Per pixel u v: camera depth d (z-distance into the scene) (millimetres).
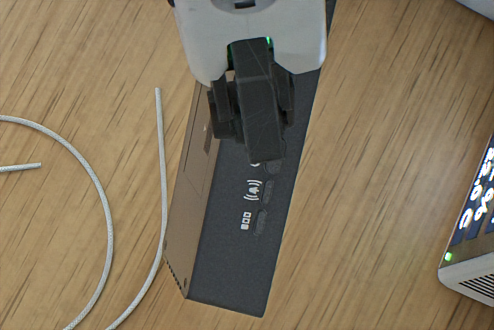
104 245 732
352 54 747
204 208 586
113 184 737
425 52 748
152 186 737
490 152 716
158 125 739
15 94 743
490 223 659
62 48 746
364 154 740
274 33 461
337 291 730
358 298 729
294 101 543
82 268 731
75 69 745
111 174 737
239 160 578
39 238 732
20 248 732
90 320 727
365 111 743
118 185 737
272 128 479
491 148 718
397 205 736
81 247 732
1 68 745
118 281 730
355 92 744
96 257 731
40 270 730
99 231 733
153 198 736
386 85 745
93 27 748
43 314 727
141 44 747
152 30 748
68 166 738
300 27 460
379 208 736
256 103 476
